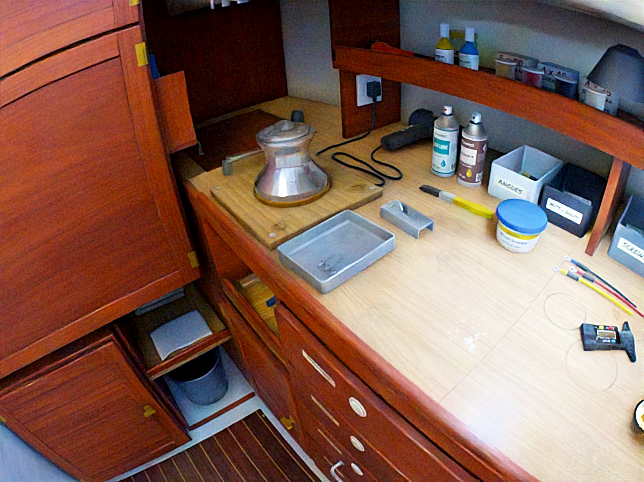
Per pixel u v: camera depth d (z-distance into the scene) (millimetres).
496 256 558
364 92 922
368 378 429
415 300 498
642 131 365
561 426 311
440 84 639
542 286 493
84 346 751
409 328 460
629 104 556
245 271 945
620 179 472
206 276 1049
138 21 548
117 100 600
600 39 541
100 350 762
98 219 674
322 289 512
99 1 479
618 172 438
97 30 503
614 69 238
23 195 537
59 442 752
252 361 965
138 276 791
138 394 890
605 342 374
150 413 912
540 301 470
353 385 442
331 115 1138
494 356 408
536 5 617
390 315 480
